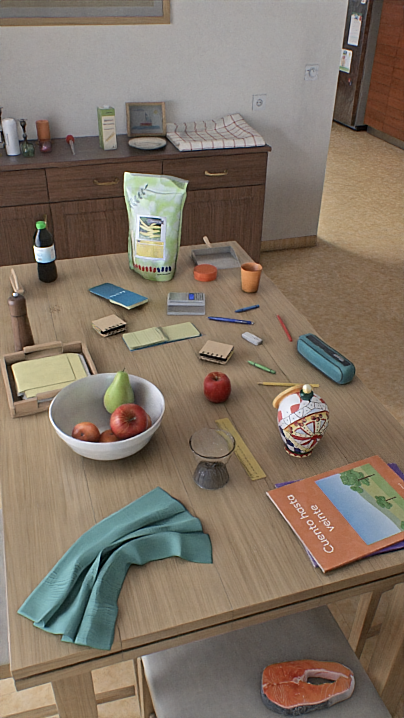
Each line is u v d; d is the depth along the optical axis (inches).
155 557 43.47
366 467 50.96
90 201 121.76
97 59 123.92
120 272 82.22
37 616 39.53
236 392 60.16
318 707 45.77
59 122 128.40
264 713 45.67
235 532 45.64
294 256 158.41
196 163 123.94
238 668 48.51
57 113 127.30
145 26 123.19
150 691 49.52
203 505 47.82
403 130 241.17
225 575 42.48
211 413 57.37
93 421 55.03
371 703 46.46
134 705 63.58
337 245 164.80
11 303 61.71
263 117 140.98
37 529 45.61
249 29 129.43
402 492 48.64
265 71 135.30
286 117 142.63
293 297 139.52
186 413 57.32
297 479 50.33
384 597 74.70
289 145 146.73
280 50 133.75
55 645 38.03
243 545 44.65
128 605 40.42
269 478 50.38
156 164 121.59
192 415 57.08
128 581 41.96
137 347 66.37
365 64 254.26
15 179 115.10
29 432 54.74
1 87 121.55
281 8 129.02
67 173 117.36
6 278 80.23
